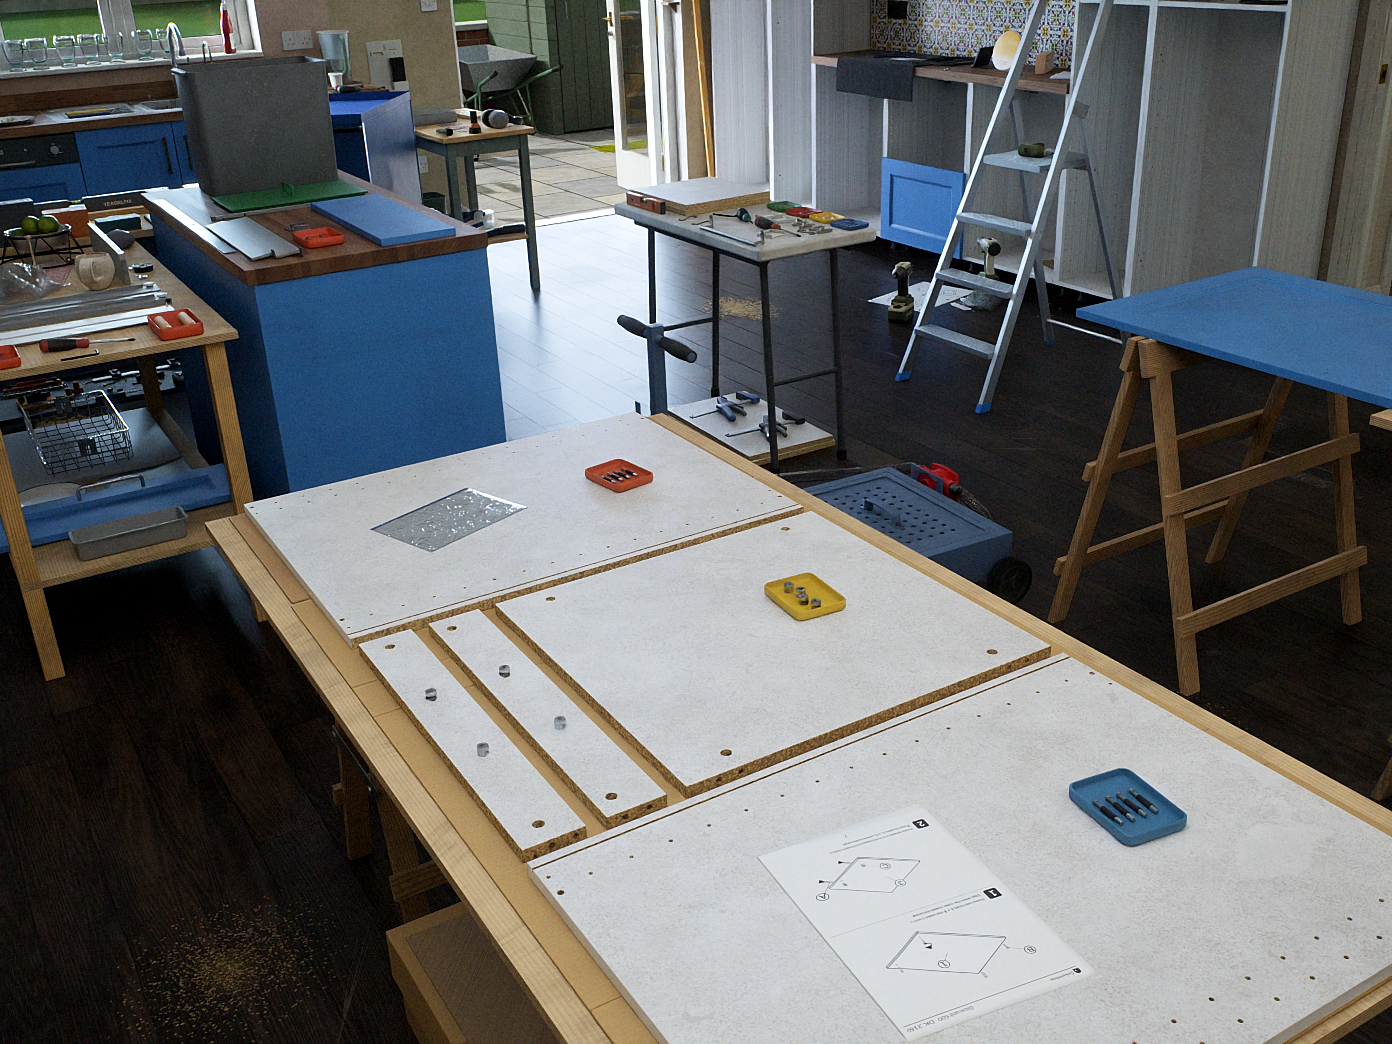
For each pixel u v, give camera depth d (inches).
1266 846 58.10
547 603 80.97
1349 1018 50.39
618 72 335.23
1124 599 138.06
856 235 161.90
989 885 56.48
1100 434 179.56
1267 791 61.57
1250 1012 49.69
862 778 63.68
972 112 243.22
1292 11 186.27
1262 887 55.76
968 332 223.20
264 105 159.94
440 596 82.37
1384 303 119.19
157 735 122.32
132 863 105.82
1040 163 185.31
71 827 110.38
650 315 188.20
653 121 321.41
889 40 279.22
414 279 136.56
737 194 177.62
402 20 275.88
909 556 86.67
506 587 83.10
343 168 219.43
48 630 130.38
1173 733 66.02
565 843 60.99
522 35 435.19
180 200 161.08
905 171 261.25
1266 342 111.83
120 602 146.64
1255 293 124.97
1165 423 116.36
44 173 230.14
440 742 67.89
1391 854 57.33
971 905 55.42
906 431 183.47
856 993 51.28
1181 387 194.83
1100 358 208.20
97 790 114.94
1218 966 51.83
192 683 130.41
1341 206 202.06
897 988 51.40
